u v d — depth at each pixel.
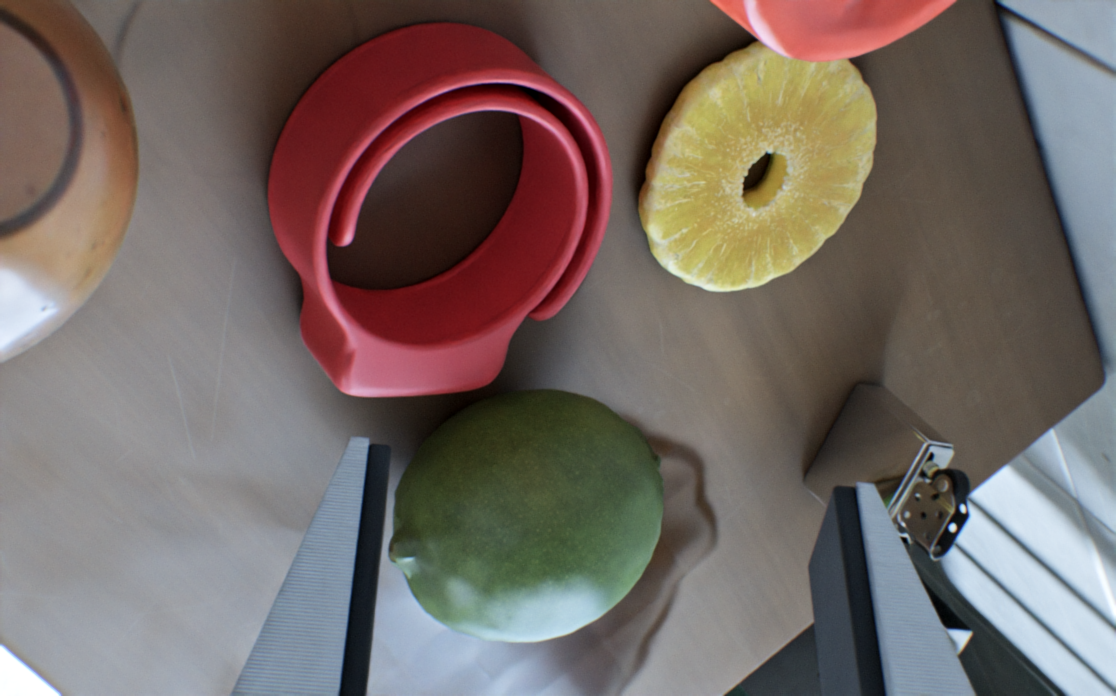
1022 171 0.540
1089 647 0.901
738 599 0.577
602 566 0.443
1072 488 0.754
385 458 0.155
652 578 0.551
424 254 0.446
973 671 1.212
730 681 0.598
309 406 0.452
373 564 0.146
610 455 0.447
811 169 0.484
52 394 0.414
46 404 0.415
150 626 0.463
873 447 0.541
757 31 0.274
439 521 0.439
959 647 0.519
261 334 0.434
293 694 0.134
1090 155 0.521
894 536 0.155
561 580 0.439
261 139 0.407
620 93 0.450
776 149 0.473
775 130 0.470
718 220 0.477
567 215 0.429
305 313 0.430
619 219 0.471
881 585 0.150
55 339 0.407
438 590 0.445
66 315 0.327
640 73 0.450
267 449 0.453
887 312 0.542
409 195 0.435
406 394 0.429
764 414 0.538
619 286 0.483
